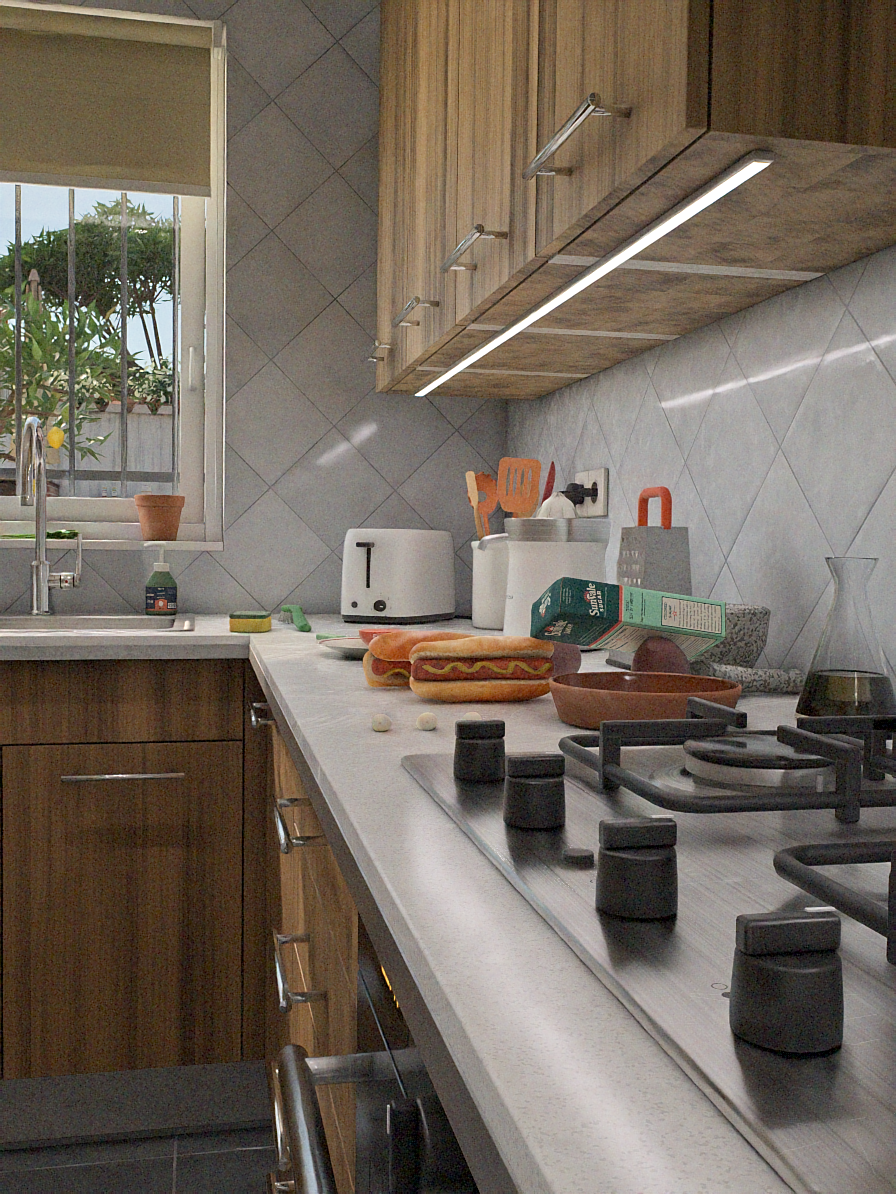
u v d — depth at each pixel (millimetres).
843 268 1278
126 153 2507
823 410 1317
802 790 701
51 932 1964
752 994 347
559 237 1176
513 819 614
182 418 2682
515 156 1334
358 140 2585
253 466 2569
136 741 1979
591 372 2064
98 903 1978
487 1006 391
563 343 1776
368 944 781
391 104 2205
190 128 2532
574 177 1123
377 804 694
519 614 1748
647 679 1113
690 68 865
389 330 2218
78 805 1963
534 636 1173
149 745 1984
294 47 2546
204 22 2519
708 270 1301
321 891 1100
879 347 1209
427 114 1854
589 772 769
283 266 2563
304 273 2573
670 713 956
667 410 1757
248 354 2556
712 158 929
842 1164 281
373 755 856
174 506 2555
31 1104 2033
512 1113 319
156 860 1995
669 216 1069
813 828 622
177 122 2526
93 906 1976
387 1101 701
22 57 2458
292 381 2578
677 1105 323
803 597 1359
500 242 1399
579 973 422
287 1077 734
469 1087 366
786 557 1399
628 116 977
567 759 815
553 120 1190
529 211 1276
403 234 2069
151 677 1979
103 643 1931
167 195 2529
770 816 648
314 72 2558
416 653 1141
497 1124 333
